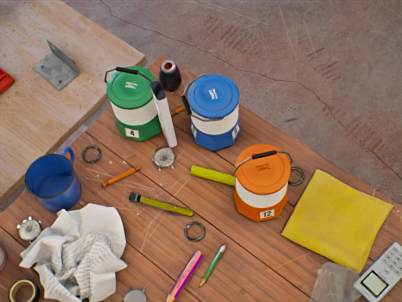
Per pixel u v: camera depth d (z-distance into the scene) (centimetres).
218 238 106.2
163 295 101.8
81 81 129.0
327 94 228.0
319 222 105.9
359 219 105.8
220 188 110.8
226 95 104.9
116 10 253.7
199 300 101.5
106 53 132.4
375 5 247.8
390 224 105.9
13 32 136.5
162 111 103.4
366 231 104.5
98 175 113.4
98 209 108.3
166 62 116.9
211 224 107.7
